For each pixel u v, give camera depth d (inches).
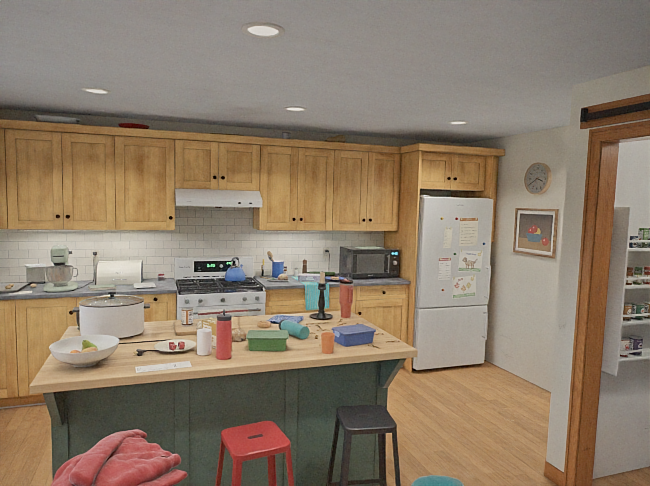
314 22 75.42
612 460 119.57
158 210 166.55
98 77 113.85
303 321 121.27
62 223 156.80
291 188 181.25
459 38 81.04
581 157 108.16
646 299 118.22
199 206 183.06
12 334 145.32
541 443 134.93
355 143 202.08
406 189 191.26
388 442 133.36
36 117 153.45
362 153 189.49
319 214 186.26
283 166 179.76
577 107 109.09
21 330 146.02
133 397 92.95
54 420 85.75
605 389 116.44
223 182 172.69
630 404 119.83
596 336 107.89
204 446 98.50
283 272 190.34
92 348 85.32
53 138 153.68
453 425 144.60
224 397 98.93
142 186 164.11
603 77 102.74
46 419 142.11
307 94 126.48
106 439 72.97
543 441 136.16
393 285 187.15
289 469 81.36
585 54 87.85
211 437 98.82
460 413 153.03
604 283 107.18
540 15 70.45
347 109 145.61
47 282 166.37
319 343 102.83
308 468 106.80
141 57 96.65
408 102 133.36
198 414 97.47
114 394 91.74
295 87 118.99
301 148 181.08
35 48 92.43
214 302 162.93
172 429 96.01
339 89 119.96
